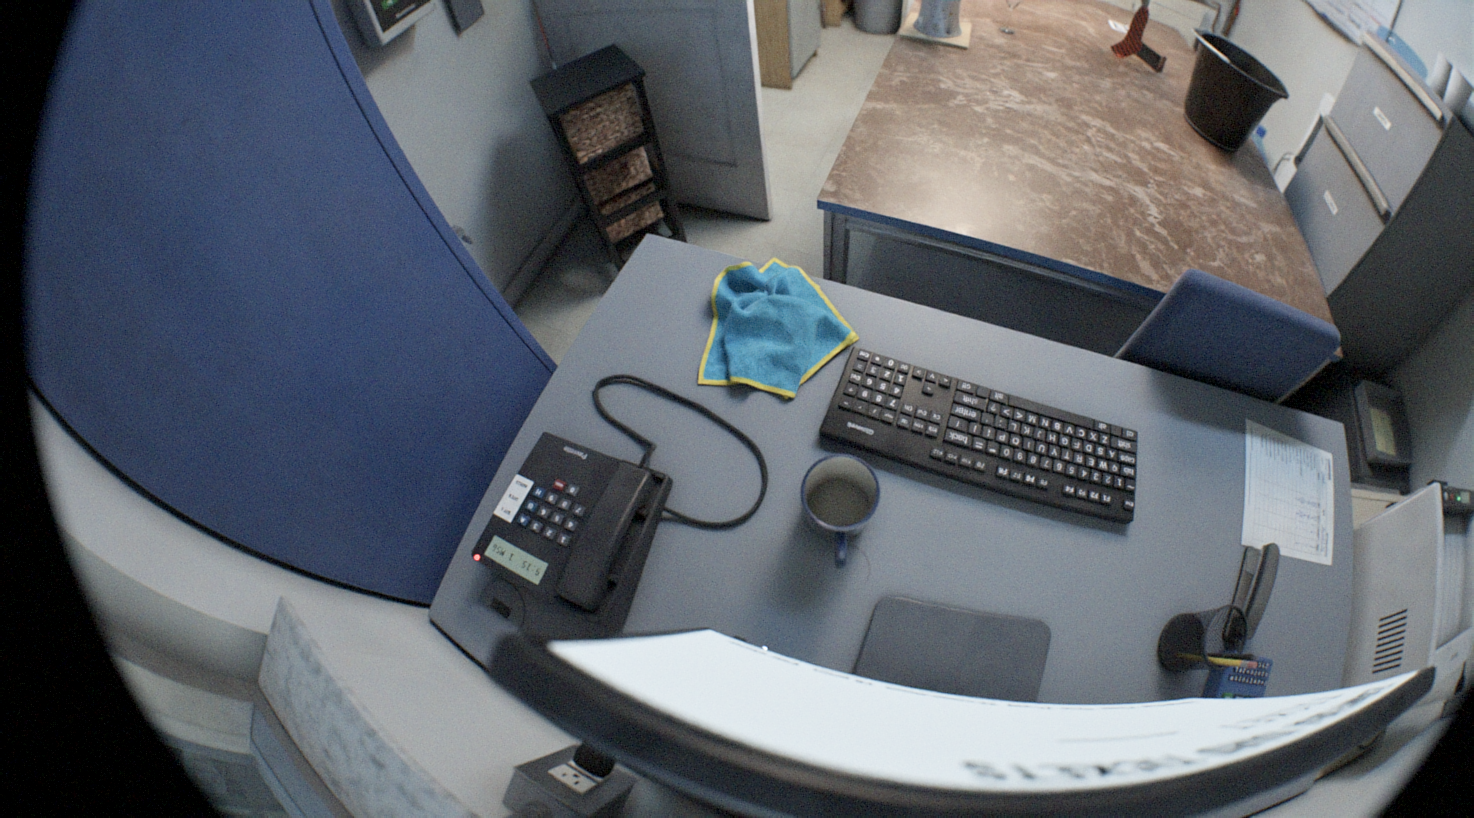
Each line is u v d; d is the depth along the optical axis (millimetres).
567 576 404
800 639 444
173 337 139
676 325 705
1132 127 1057
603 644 162
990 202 874
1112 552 467
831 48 2799
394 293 398
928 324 691
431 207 427
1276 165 1500
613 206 1584
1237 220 845
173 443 128
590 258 1791
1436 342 505
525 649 113
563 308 1647
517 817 147
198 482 151
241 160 192
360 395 365
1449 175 308
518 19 1284
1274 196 907
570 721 98
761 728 124
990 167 938
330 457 324
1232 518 455
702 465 575
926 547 502
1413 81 347
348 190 316
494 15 1184
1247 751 67
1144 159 971
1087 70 1248
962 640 421
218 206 178
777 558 503
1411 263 510
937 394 608
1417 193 413
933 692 311
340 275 326
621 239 1845
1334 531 380
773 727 129
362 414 369
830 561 499
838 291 732
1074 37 1413
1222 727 117
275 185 234
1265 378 562
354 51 773
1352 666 203
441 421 490
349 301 341
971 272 1388
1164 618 397
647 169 1540
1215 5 2014
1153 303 780
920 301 1332
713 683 171
